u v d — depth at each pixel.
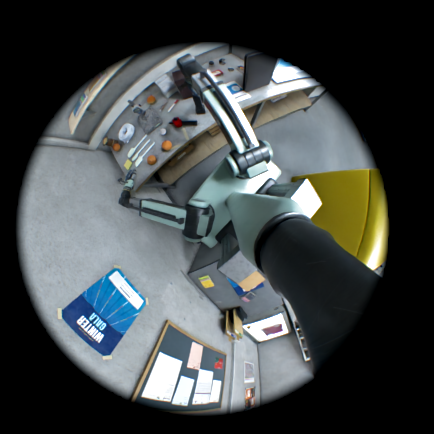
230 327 0.986
